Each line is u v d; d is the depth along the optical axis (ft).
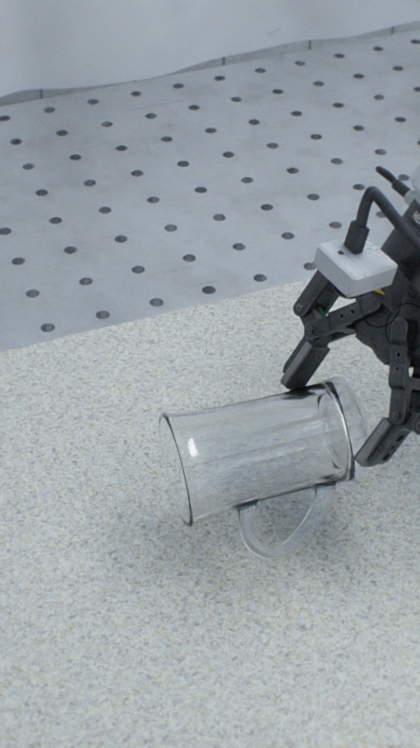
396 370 2.605
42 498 3.030
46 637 2.724
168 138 4.300
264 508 3.006
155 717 2.574
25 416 3.246
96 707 2.592
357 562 2.881
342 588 2.824
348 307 2.692
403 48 4.774
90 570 2.863
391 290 2.484
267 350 3.443
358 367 3.390
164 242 3.828
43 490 3.050
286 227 3.887
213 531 2.951
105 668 2.663
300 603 2.793
